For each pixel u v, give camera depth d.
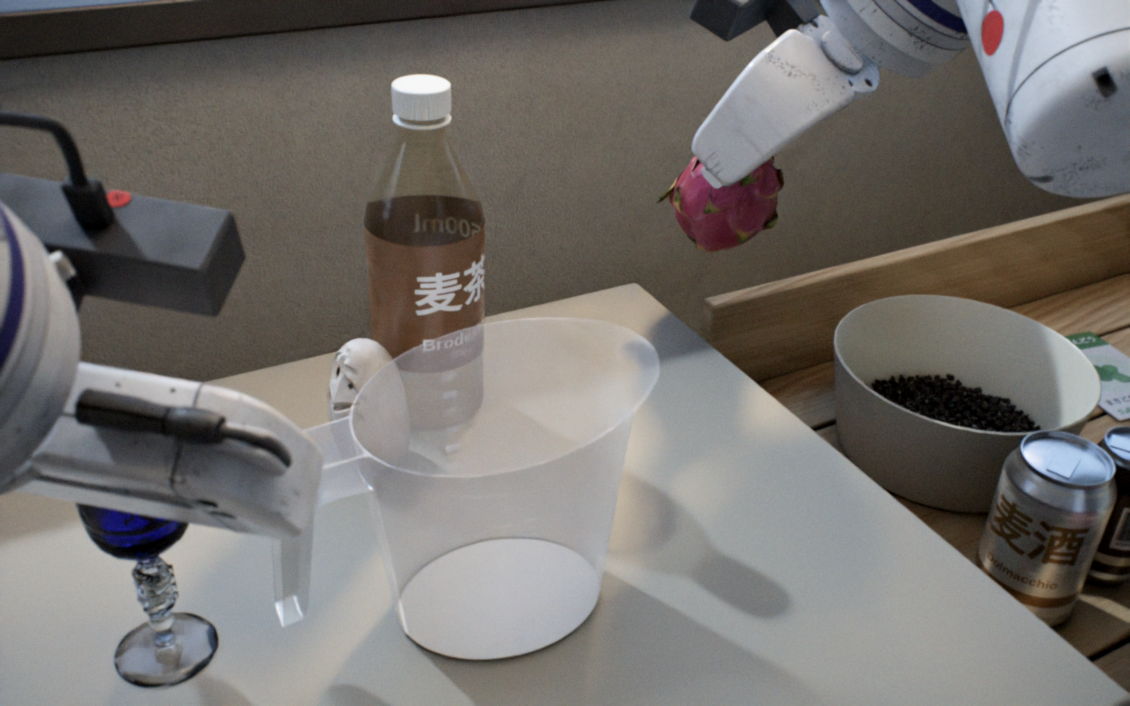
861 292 0.995
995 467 0.806
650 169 1.044
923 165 1.234
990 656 0.555
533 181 0.985
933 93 1.186
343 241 0.919
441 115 0.605
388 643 0.543
